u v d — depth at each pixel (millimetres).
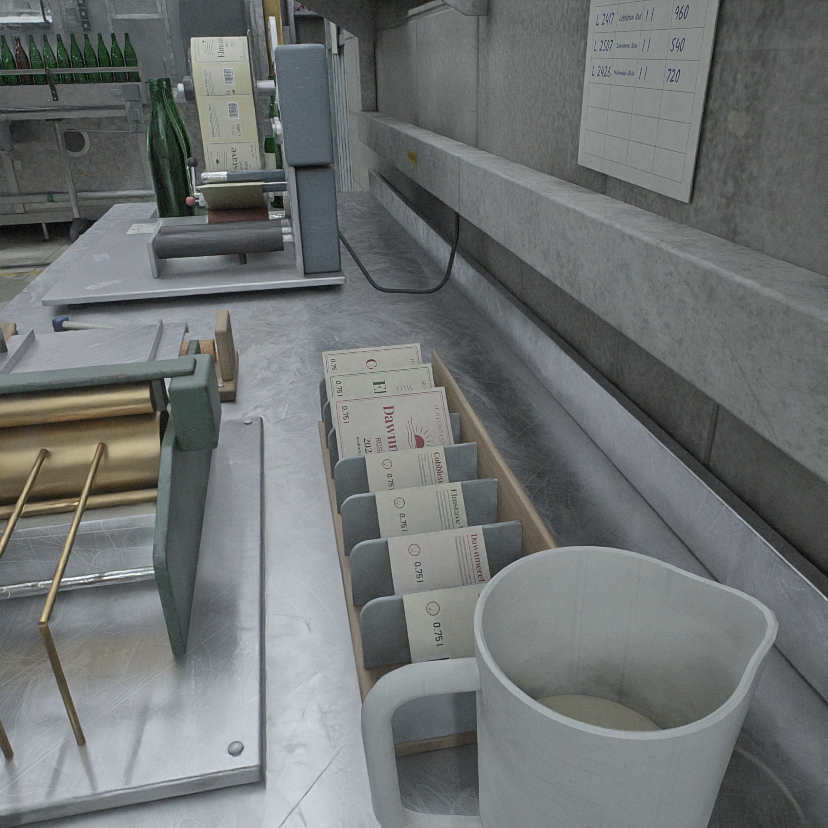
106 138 5482
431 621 404
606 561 305
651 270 497
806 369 357
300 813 355
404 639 421
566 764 232
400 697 259
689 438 569
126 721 393
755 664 244
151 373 479
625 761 224
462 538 461
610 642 320
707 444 546
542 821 252
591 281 596
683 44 514
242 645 443
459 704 373
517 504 478
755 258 439
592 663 328
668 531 558
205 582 498
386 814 287
